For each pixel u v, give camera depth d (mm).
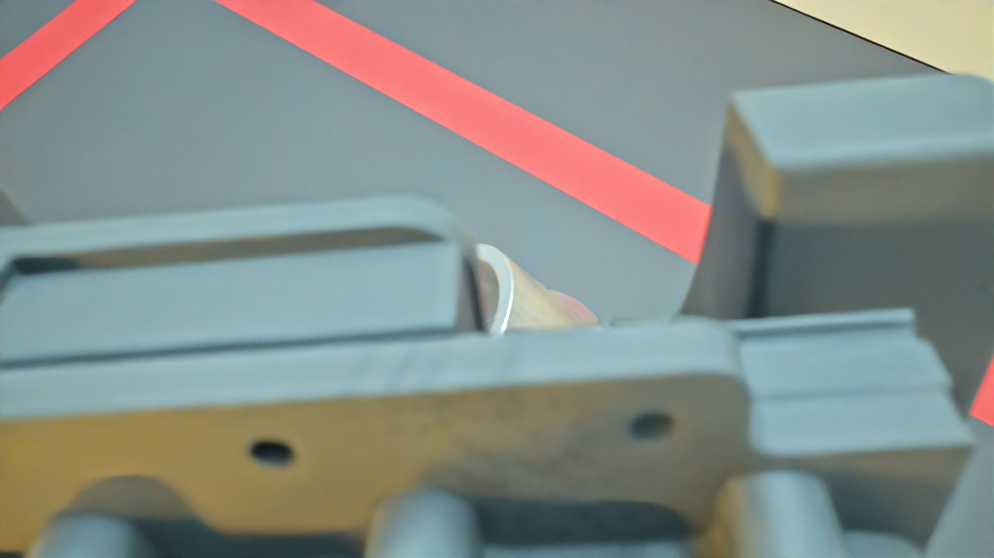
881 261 57
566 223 457
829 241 56
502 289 144
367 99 511
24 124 521
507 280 144
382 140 495
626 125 488
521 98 503
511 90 507
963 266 57
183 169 494
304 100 515
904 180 52
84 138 512
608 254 446
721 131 481
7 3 577
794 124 54
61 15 567
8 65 547
